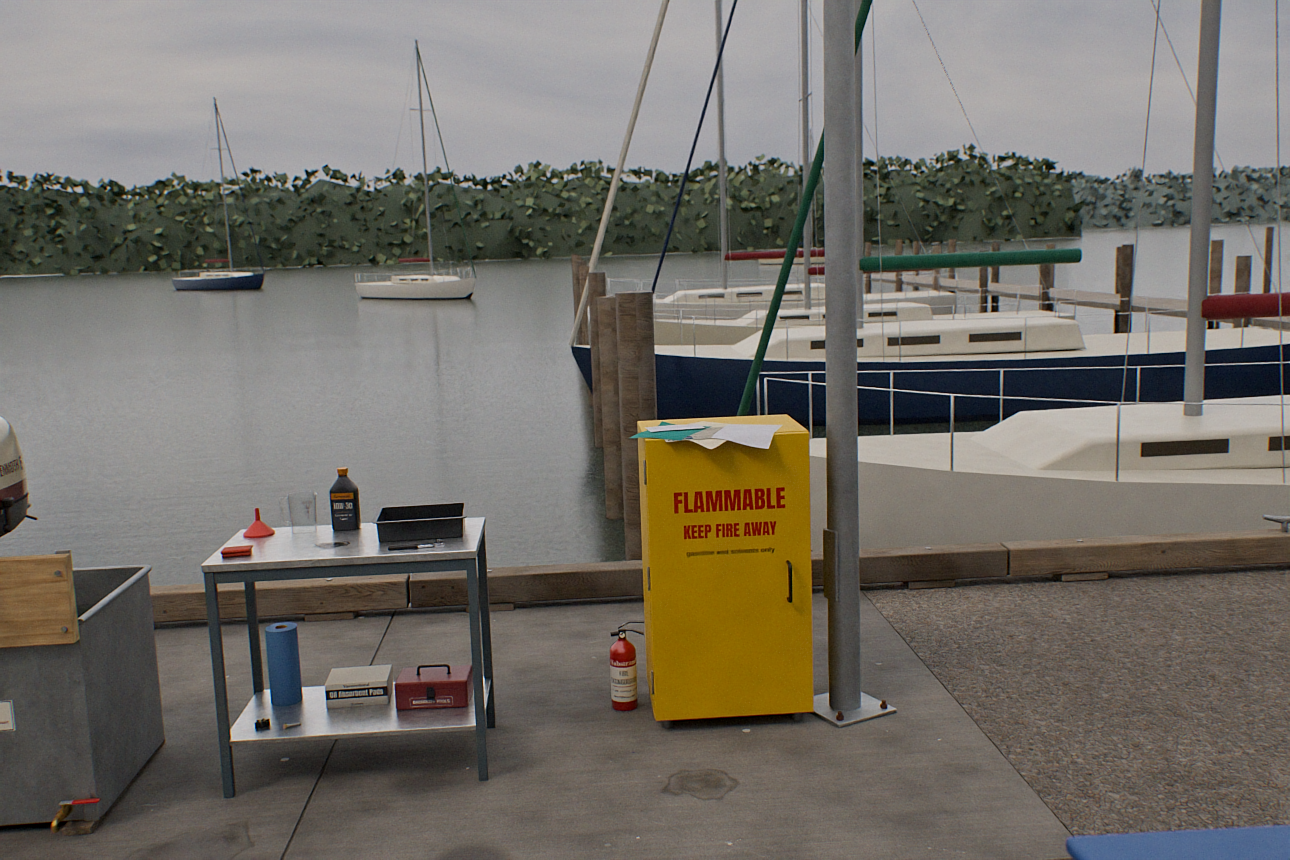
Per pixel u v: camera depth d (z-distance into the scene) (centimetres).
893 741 440.2
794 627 449.6
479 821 390.8
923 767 418.3
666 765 426.7
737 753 434.5
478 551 454.2
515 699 493.7
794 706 454.5
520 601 612.6
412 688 432.4
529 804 401.1
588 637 567.5
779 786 407.5
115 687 413.8
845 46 427.0
